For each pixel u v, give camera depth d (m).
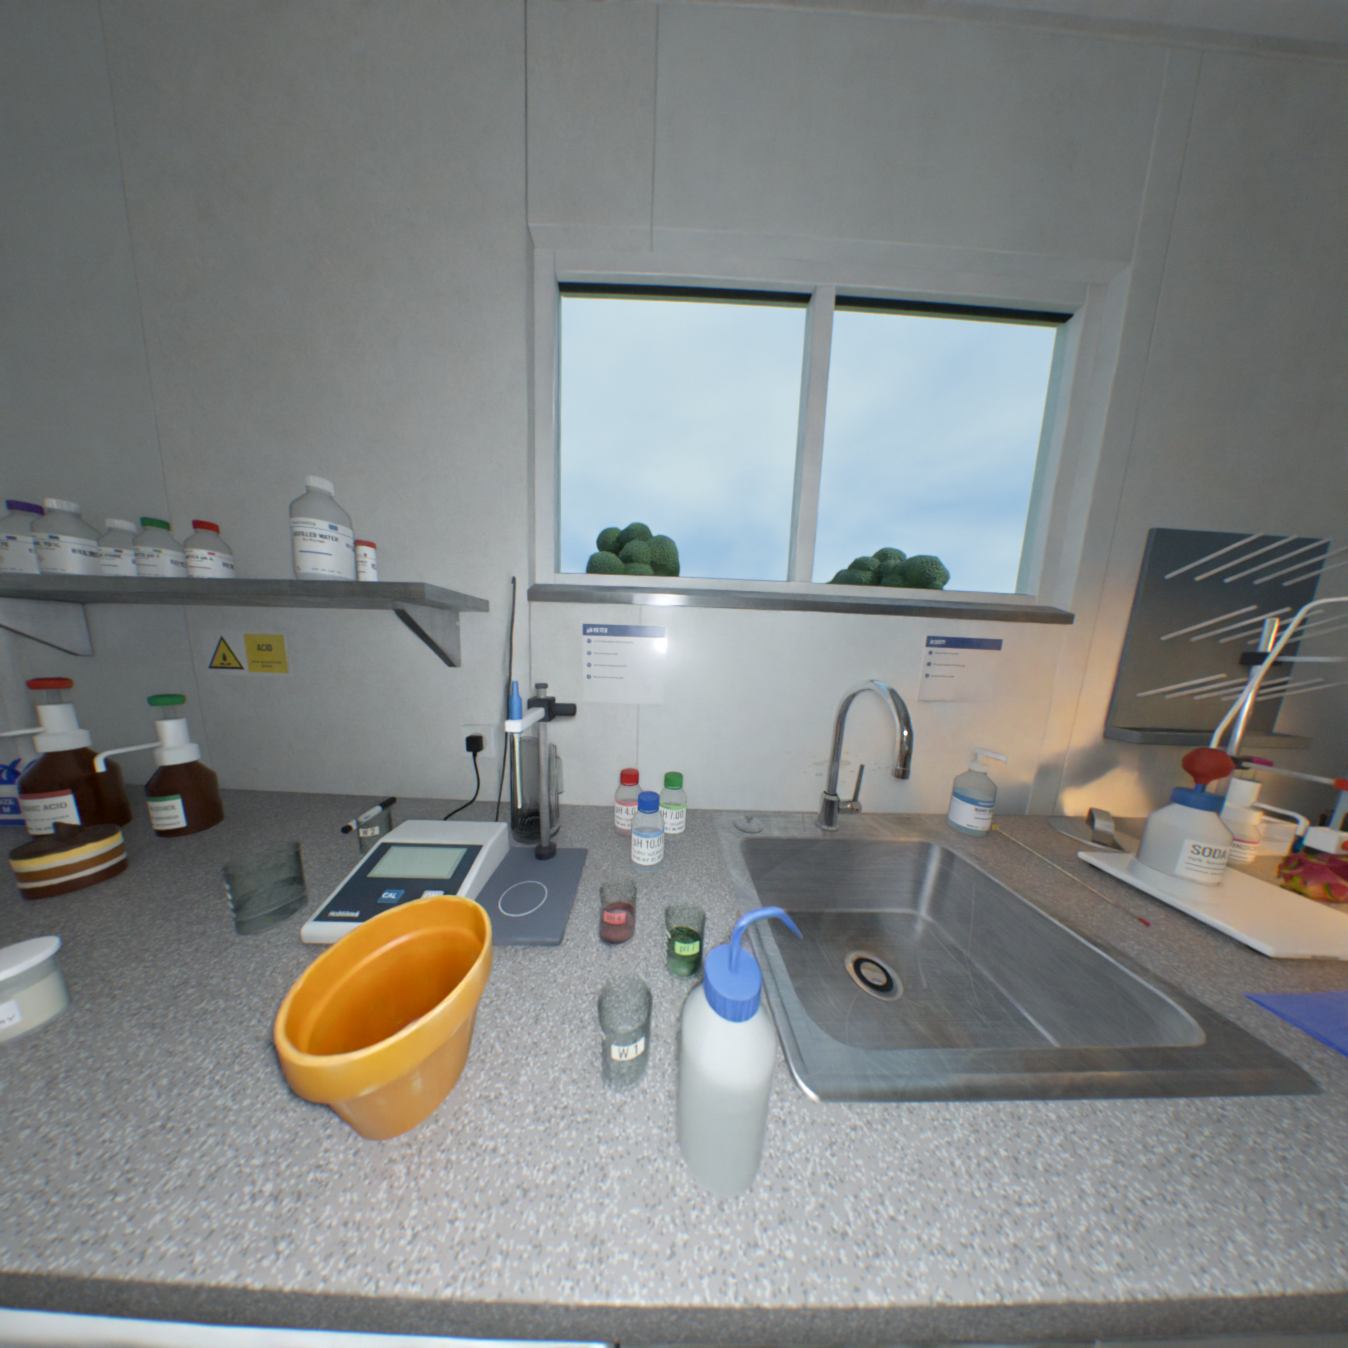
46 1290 0.178
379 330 0.681
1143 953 0.414
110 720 0.809
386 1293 0.178
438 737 0.817
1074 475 0.764
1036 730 0.818
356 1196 0.211
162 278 0.663
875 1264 0.193
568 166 0.637
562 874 0.517
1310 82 0.611
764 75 0.614
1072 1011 0.433
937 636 0.778
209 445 0.714
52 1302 0.180
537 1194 0.216
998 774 0.835
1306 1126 0.252
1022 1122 0.257
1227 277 0.665
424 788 0.837
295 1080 0.194
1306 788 0.845
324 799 0.756
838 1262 0.193
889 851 0.679
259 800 0.736
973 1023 0.470
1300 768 0.836
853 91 0.618
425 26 0.600
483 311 0.677
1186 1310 0.183
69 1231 0.190
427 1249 0.193
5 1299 0.180
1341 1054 0.302
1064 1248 0.198
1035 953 0.483
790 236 0.659
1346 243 0.654
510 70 0.612
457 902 0.325
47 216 0.643
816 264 0.698
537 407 0.742
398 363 0.691
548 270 0.699
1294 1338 0.249
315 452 0.717
